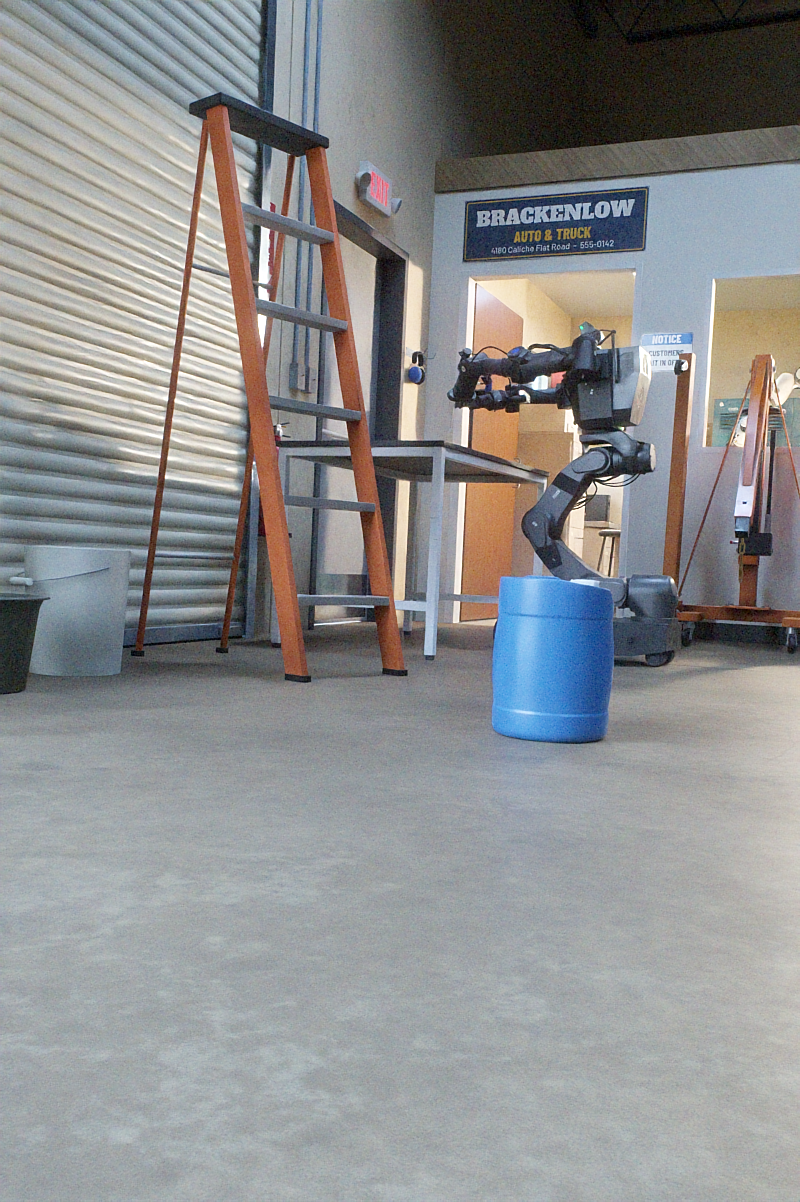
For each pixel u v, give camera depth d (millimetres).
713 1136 763
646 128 10055
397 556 6861
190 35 4467
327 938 1115
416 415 7014
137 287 4230
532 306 9186
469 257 7012
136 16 4148
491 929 1165
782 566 6382
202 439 4704
